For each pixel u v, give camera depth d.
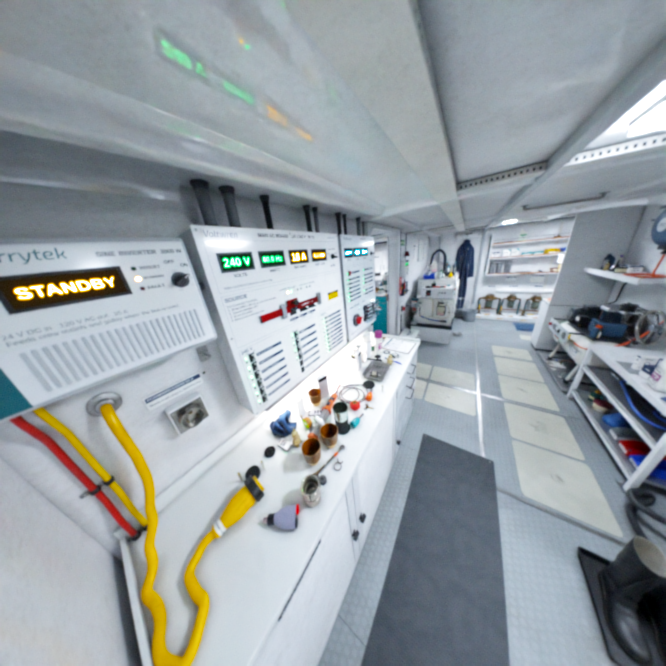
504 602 0.829
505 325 3.660
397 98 0.310
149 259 0.425
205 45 0.229
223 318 0.630
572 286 2.287
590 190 1.286
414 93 0.303
